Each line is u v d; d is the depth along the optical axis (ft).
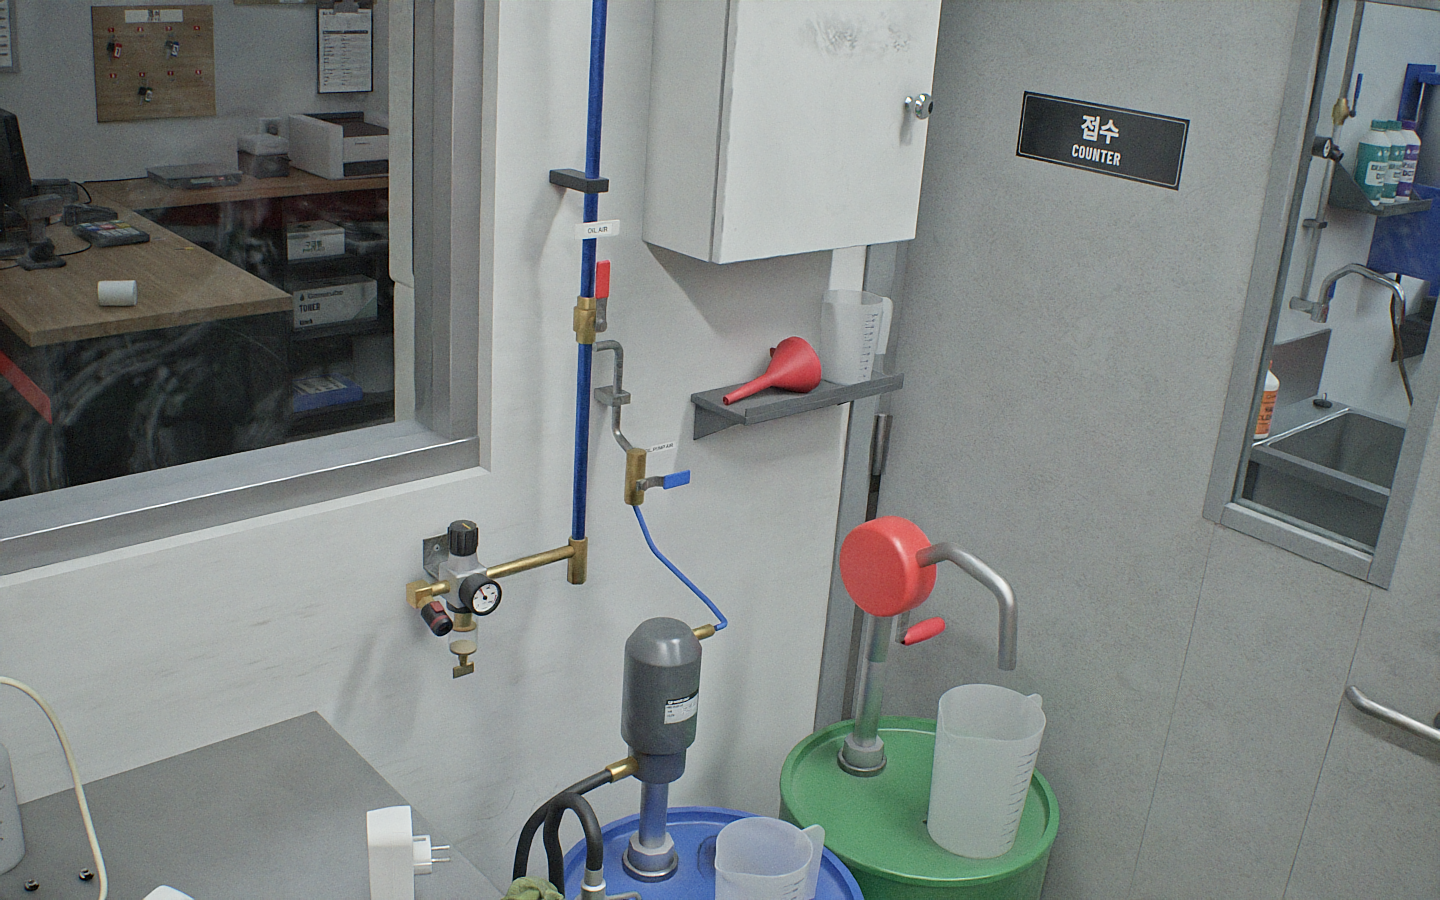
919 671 7.220
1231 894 5.971
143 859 4.326
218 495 4.805
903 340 6.872
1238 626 5.717
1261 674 5.671
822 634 7.333
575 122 5.229
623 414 5.876
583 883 4.167
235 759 4.902
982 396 6.555
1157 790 6.187
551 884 4.143
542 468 5.670
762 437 6.515
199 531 4.791
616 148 5.400
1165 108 5.521
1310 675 5.495
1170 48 5.448
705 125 5.201
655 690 5.136
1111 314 5.917
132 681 4.707
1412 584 5.092
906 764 6.440
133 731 4.768
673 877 5.543
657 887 5.476
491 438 5.444
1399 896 5.341
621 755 6.561
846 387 6.222
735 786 7.248
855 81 5.473
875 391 6.372
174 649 4.782
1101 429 6.070
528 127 5.095
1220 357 5.553
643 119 5.443
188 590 4.750
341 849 4.474
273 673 5.097
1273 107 5.163
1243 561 5.644
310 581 5.083
